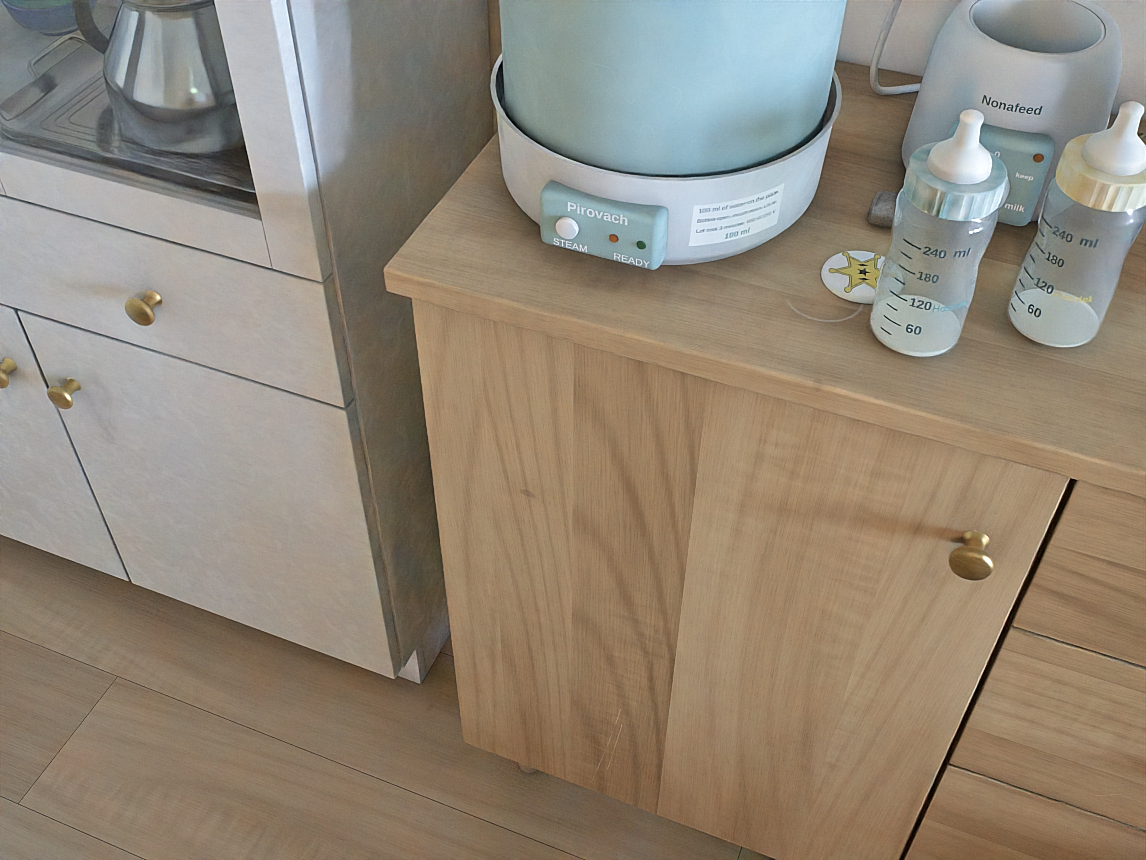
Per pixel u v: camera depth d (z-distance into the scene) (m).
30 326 1.243
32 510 1.530
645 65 0.748
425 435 1.330
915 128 0.915
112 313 1.171
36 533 1.571
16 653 1.584
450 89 1.147
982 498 0.807
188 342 1.156
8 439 1.427
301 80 0.908
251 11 0.856
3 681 1.554
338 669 1.568
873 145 0.975
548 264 0.866
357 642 1.435
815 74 0.799
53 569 1.680
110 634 1.605
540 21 0.767
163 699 1.537
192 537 1.416
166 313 1.138
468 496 1.029
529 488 0.989
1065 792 0.988
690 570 0.981
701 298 0.840
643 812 1.431
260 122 0.925
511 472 0.984
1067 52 0.898
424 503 1.385
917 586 0.890
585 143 0.805
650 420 0.879
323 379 1.113
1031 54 0.823
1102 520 0.780
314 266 1.013
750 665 1.038
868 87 1.038
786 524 0.899
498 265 0.865
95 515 1.473
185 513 1.383
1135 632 0.836
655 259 0.828
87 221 1.090
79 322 1.204
